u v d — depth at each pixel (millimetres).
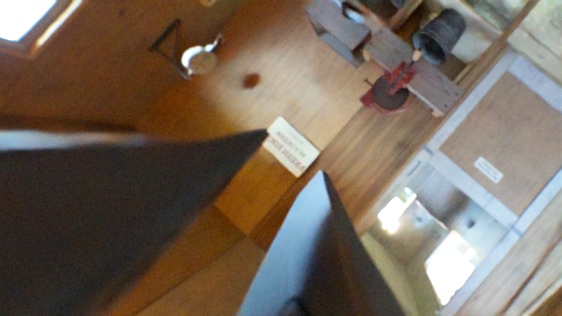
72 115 1194
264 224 1435
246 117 1489
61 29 947
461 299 1354
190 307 893
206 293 979
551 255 1350
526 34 1300
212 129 1493
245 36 1528
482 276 1358
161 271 924
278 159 1430
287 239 50
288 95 1487
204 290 983
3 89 934
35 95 1025
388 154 1433
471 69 1045
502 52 1447
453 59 1457
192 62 1212
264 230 1432
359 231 1407
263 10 1536
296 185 1444
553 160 1396
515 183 1396
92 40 1049
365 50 1048
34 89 1008
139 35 1183
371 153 1438
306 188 64
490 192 1399
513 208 1386
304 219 50
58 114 1142
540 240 1358
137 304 787
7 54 879
